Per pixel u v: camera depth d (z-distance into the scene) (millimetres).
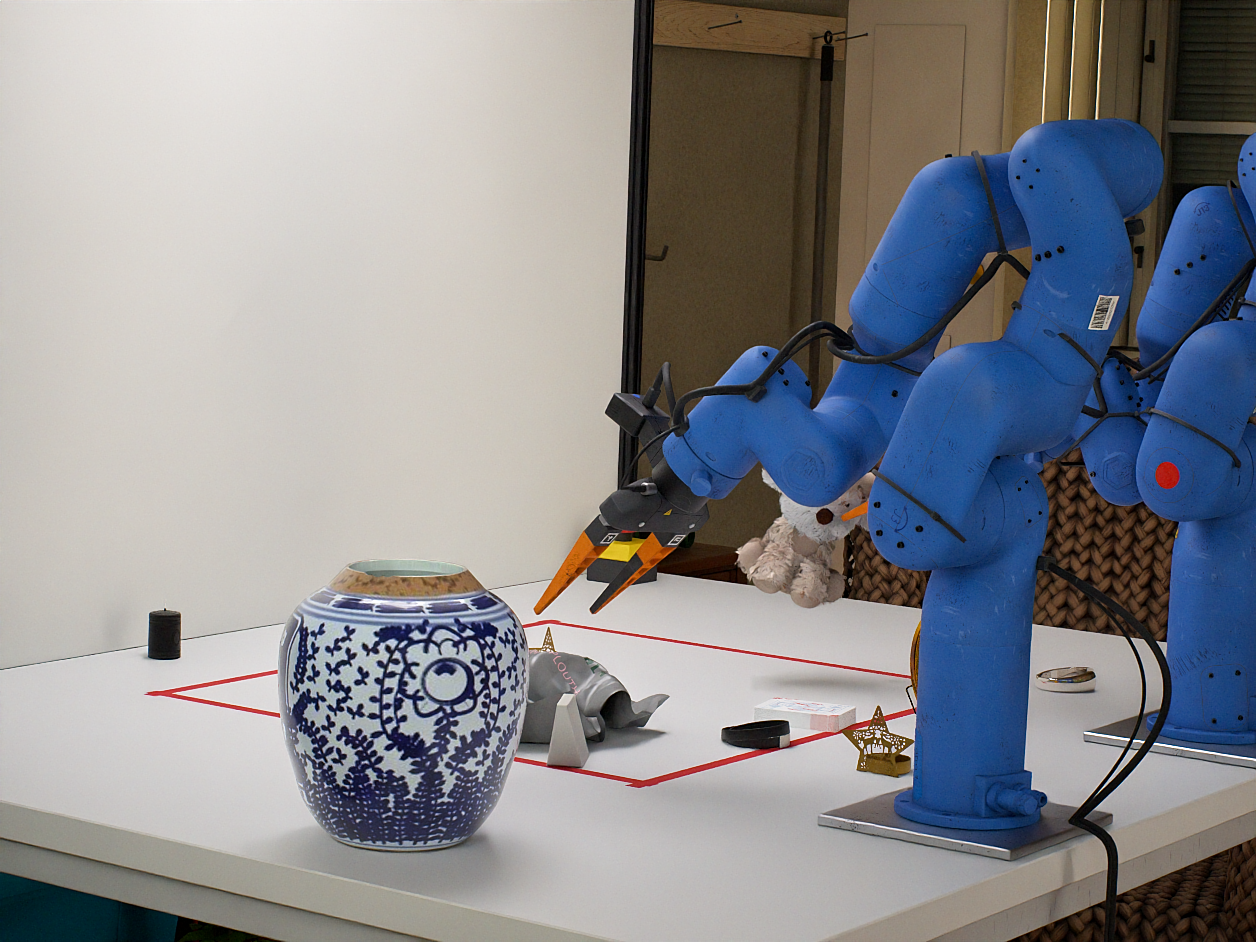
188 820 2453
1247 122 7164
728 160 5961
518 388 3788
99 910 4095
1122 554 4507
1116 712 3086
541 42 3760
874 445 2618
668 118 5775
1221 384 2785
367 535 3570
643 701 2891
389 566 2441
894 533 2426
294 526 3460
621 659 3297
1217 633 2888
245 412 3372
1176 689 2917
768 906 2242
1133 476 2968
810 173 6218
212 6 3267
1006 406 2367
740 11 5910
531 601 3691
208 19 3264
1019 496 2470
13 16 3031
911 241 2474
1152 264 7214
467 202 3667
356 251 3504
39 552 3131
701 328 5938
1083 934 3919
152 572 3273
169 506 3285
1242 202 2922
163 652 3190
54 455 3135
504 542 3794
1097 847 2514
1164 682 2423
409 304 3594
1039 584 4526
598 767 2720
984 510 2433
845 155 7798
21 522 3106
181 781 2599
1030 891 2418
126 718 2868
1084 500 4541
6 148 3040
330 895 2290
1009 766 2497
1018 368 2386
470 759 2338
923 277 2479
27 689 2997
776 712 2946
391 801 2331
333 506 3513
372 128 3507
